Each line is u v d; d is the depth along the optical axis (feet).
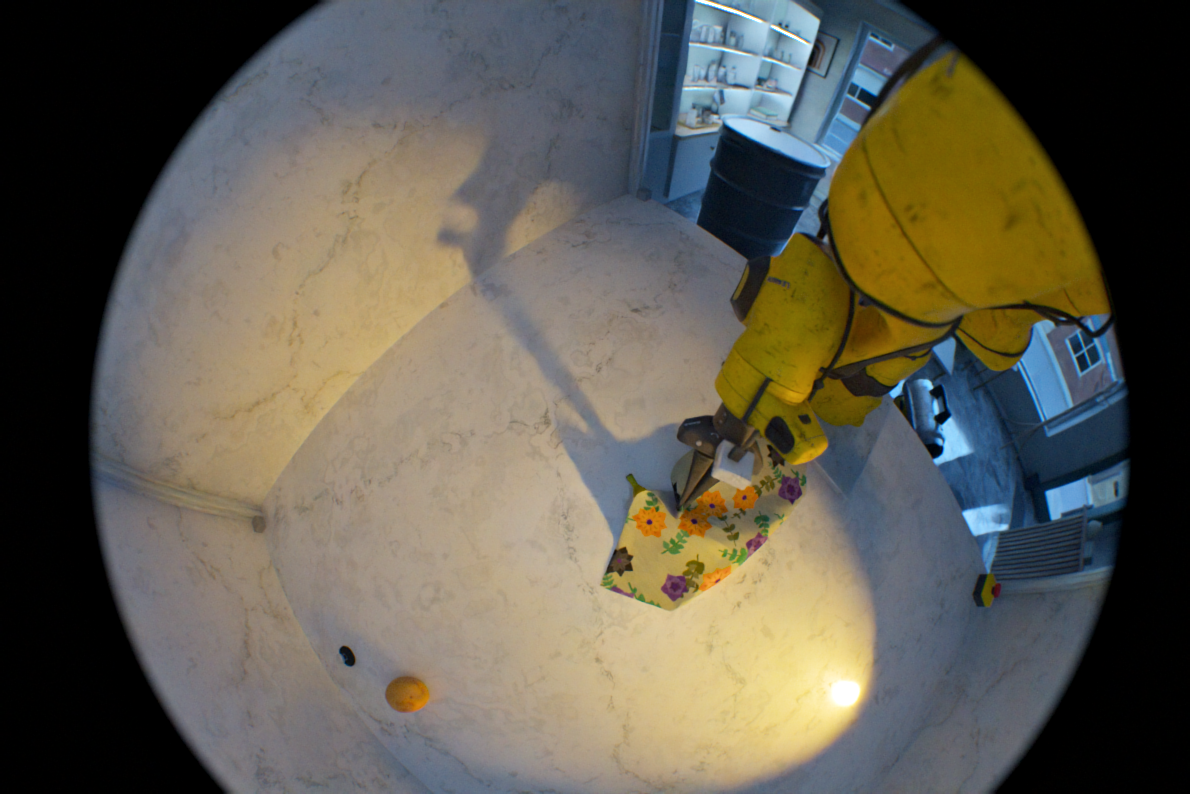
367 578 1.332
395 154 0.844
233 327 0.702
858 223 0.315
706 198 4.962
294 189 0.578
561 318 1.789
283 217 0.627
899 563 1.389
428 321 1.788
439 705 1.150
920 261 0.247
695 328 1.790
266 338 0.923
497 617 1.326
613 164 1.830
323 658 1.137
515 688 1.218
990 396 5.394
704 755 1.098
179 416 0.541
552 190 1.720
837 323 0.672
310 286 0.994
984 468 4.660
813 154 3.396
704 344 1.760
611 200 2.162
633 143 1.711
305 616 1.206
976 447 4.830
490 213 1.557
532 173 1.501
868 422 1.593
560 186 1.732
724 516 1.448
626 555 1.427
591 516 1.480
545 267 1.913
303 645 1.088
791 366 0.782
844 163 0.289
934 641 1.187
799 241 0.651
